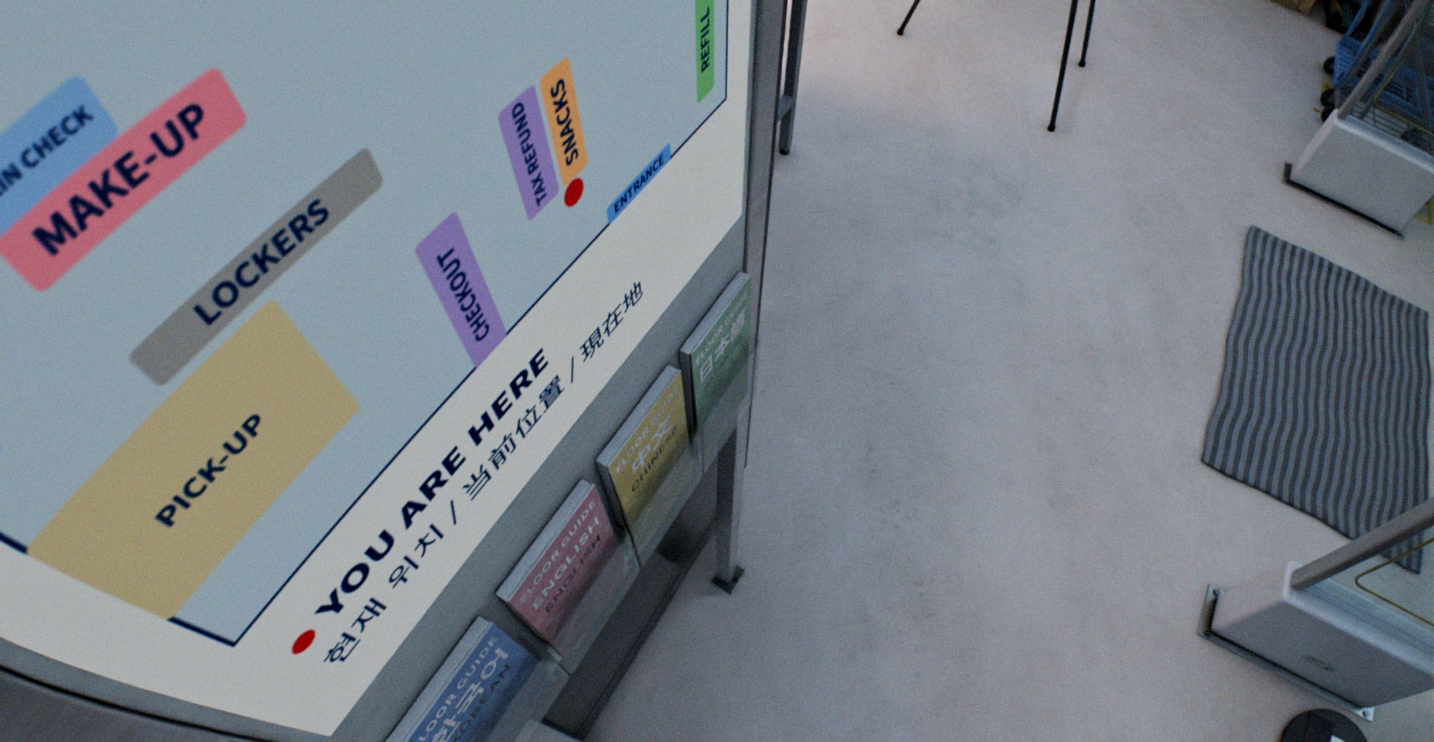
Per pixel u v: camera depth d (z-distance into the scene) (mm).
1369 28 2691
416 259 267
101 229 159
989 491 1607
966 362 1791
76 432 173
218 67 168
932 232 2022
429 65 230
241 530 244
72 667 196
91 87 142
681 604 1459
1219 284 1953
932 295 1901
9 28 119
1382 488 1614
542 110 293
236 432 225
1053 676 1395
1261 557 1529
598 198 363
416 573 367
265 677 288
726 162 487
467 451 360
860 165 2160
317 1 184
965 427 1693
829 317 1855
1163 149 2252
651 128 378
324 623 312
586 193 351
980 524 1565
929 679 1391
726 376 679
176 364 194
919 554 1527
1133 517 1579
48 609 182
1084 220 2065
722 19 392
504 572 467
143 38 148
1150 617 1458
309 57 190
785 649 1417
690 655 1407
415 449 320
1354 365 1810
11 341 148
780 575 1496
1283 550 1537
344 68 202
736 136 482
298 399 244
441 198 264
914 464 1639
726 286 608
